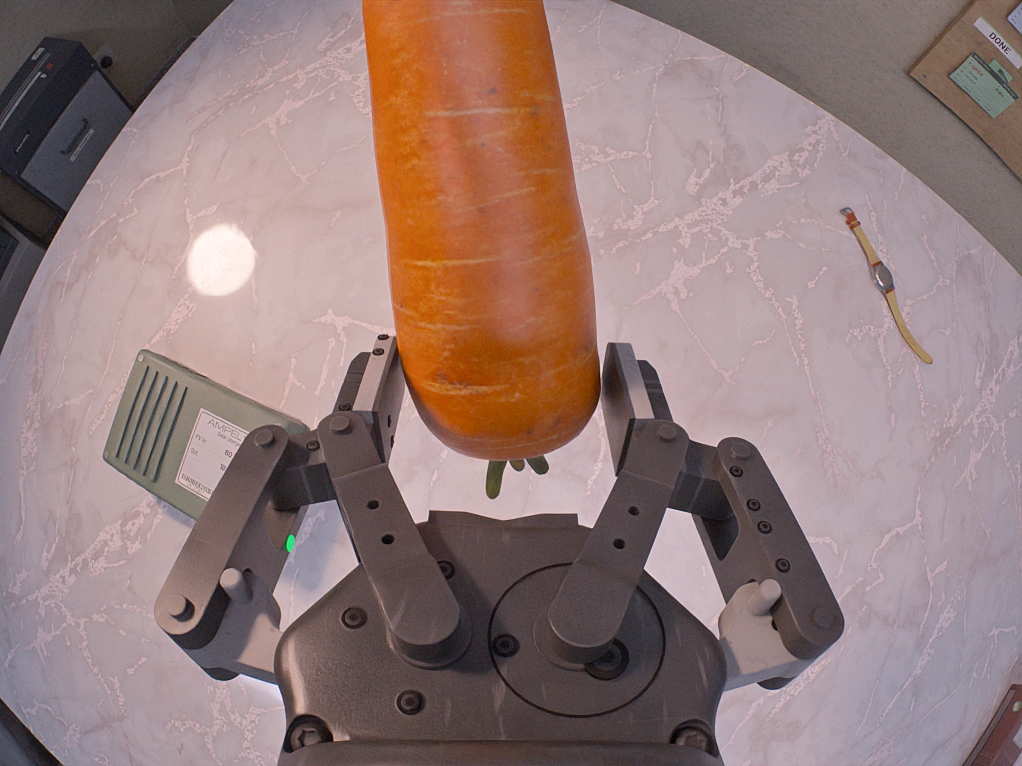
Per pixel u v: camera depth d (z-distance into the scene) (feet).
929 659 1.385
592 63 1.743
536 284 0.421
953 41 1.453
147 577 1.342
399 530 0.317
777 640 0.295
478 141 0.366
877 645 1.397
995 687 1.348
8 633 1.224
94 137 3.318
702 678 0.259
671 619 0.292
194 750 1.232
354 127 1.647
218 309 1.511
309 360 1.496
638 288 1.581
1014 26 1.090
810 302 1.607
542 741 0.173
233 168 1.604
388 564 0.297
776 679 0.303
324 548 1.401
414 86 0.352
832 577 1.441
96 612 1.298
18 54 2.475
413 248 0.416
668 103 1.725
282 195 1.590
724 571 0.383
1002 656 1.378
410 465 1.456
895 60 1.848
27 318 1.468
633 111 1.707
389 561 0.299
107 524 1.362
